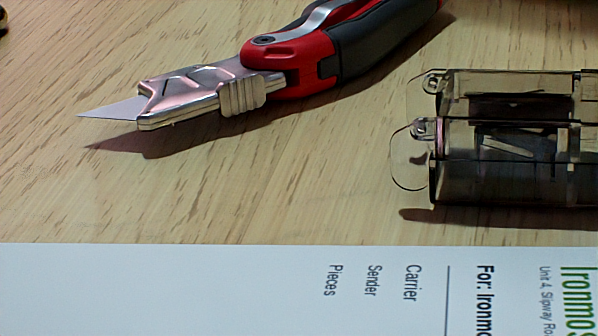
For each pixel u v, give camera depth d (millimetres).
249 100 426
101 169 403
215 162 403
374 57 458
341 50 443
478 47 480
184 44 497
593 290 325
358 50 449
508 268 336
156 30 513
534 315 316
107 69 478
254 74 424
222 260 347
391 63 470
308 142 413
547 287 327
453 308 321
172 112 410
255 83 425
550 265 337
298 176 392
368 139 413
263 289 333
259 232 362
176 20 522
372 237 357
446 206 371
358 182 387
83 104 450
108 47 498
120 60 485
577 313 316
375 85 452
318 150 408
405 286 331
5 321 325
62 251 355
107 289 336
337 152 406
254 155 407
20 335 319
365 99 442
